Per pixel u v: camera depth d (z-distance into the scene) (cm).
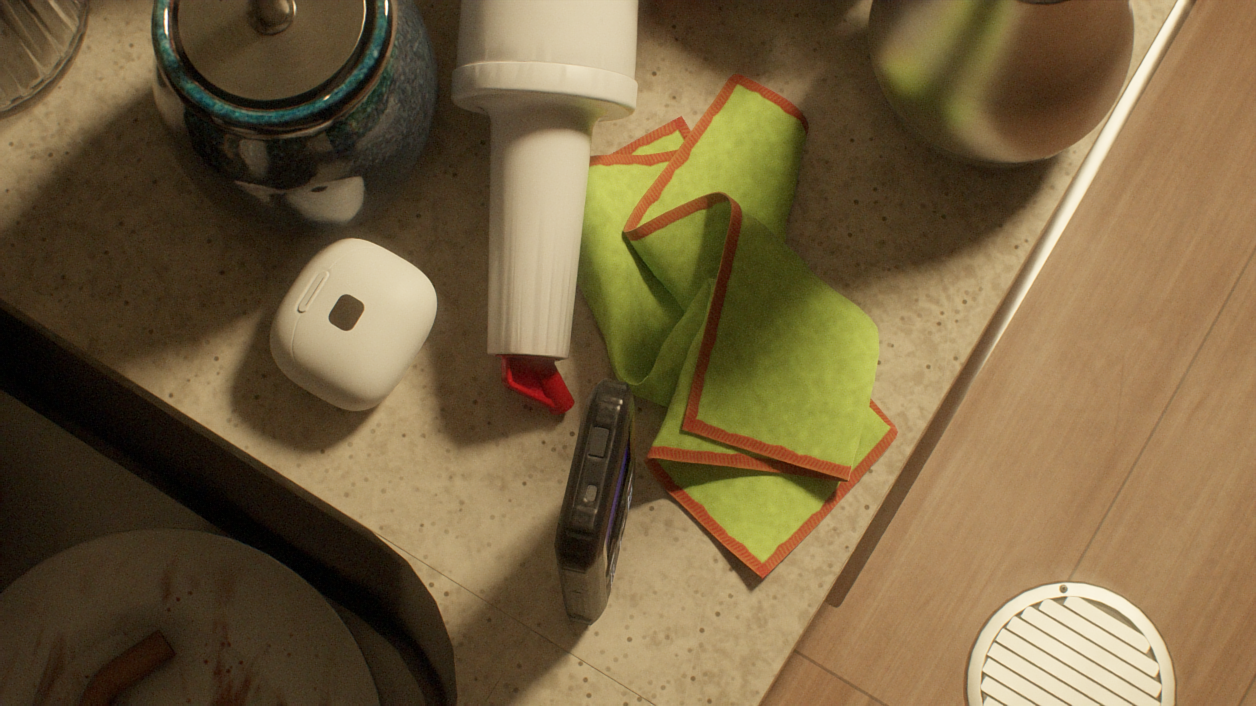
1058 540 179.5
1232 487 180.4
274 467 92.5
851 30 96.8
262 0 82.4
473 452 92.6
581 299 94.1
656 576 91.4
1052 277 184.5
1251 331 183.4
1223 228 185.4
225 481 102.5
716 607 91.1
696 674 90.5
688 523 91.9
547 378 91.5
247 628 107.0
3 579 108.6
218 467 100.8
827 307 91.9
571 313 91.0
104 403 103.1
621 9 90.1
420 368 93.4
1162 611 178.1
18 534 109.2
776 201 94.3
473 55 89.8
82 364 98.6
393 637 107.9
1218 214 185.7
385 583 101.6
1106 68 88.7
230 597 107.2
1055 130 89.8
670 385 91.1
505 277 90.2
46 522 109.3
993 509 180.1
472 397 93.1
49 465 109.9
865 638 177.7
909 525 179.8
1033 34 84.9
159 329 93.9
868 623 178.0
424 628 102.8
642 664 90.6
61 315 94.0
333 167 87.4
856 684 176.9
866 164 95.4
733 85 96.0
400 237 94.7
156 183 95.3
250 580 107.2
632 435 83.4
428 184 95.3
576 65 88.9
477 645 90.8
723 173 94.9
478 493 92.2
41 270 94.5
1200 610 178.1
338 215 90.5
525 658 90.7
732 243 91.1
